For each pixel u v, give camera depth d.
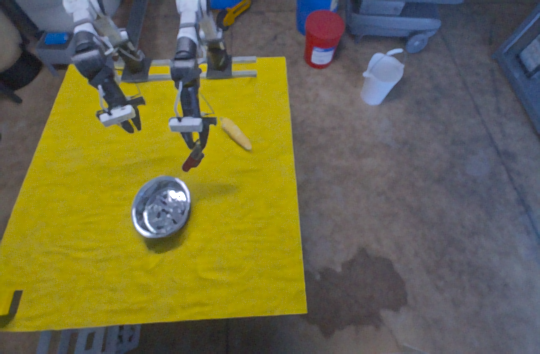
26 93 1.991
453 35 2.296
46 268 0.814
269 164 0.969
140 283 0.797
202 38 0.975
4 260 0.823
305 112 1.934
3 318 0.756
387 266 1.490
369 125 1.891
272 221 0.881
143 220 0.852
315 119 1.909
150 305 0.773
